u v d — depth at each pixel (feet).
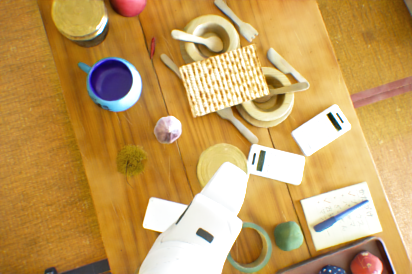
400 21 5.465
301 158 2.733
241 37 2.862
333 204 2.721
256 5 2.903
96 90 2.707
